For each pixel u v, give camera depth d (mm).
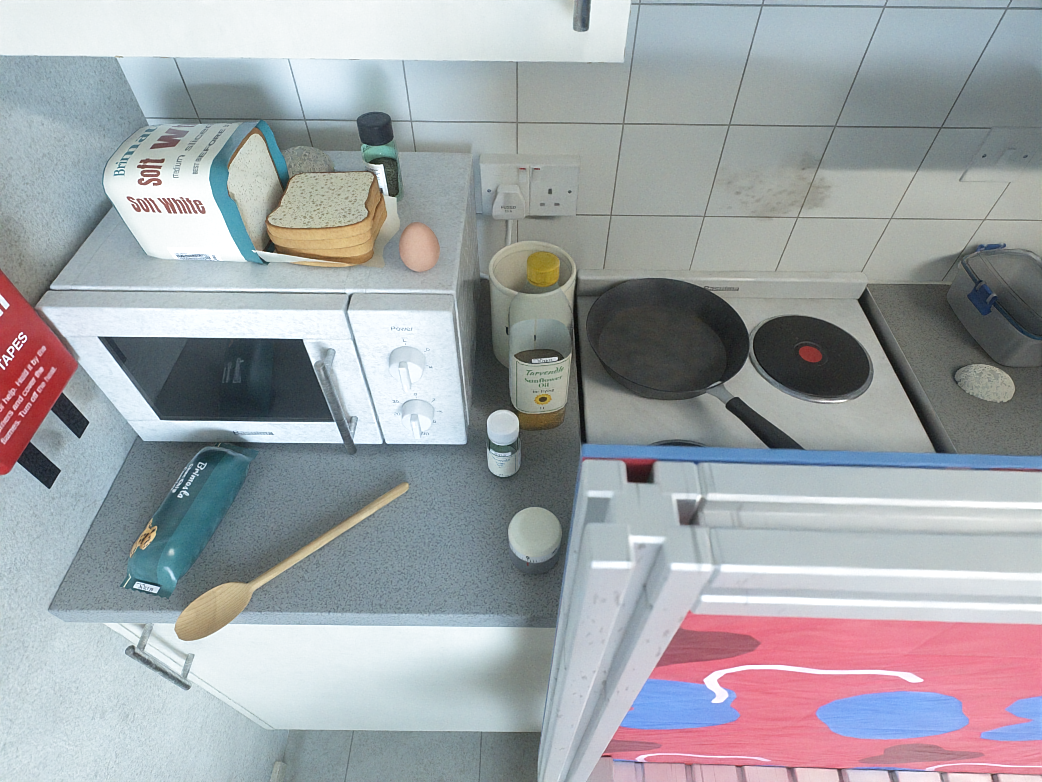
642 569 208
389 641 822
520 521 691
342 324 644
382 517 761
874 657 372
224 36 471
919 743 563
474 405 879
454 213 741
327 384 653
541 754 582
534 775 1355
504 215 908
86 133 738
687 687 436
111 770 797
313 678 968
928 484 205
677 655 379
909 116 840
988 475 207
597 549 189
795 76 800
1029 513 203
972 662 374
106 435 780
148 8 456
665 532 193
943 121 845
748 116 842
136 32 469
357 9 456
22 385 599
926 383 913
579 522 219
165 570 674
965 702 447
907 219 967
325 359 661
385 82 810
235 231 627
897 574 185
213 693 1047
